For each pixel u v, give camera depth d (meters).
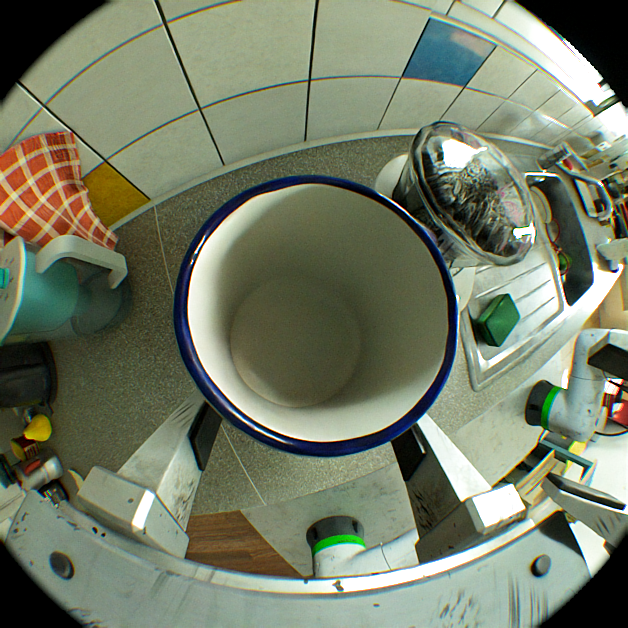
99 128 0.149
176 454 0.051
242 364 0.135
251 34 0.123
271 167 0.380
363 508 0.500
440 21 0.099
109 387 0.362
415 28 0.122
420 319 0.085
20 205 0.112
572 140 0.335
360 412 0.082
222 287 0.092
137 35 0.062
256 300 0.145
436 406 0.400
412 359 0.083
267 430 0.053
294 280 0.149
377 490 0.502
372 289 0.117
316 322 0.149
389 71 0.216
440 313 0.074
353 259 0.111
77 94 0.081
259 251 0.101
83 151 0.162
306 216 0.088
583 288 0.468
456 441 0.514
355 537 0.428
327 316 0.152
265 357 0.140
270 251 0.107
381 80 0.236
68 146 0.134
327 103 0.278
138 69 0.106
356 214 0.084
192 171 0.336
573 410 0.349
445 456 0.059
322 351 0.146
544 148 0.435
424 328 0.082
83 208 0.247
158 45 0.089
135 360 0.366
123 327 0.365
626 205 0.487
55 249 0.150
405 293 0.094
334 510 0.495
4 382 0.189
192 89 0.177
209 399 0.051
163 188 0.341
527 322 0.421
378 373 0.105
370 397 0.092
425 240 0.073
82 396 0.356
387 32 0.137
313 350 0.145
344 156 0.388
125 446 0.363
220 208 0.062
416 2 0.073
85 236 0.243
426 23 0.109
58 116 0.086
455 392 0.402
